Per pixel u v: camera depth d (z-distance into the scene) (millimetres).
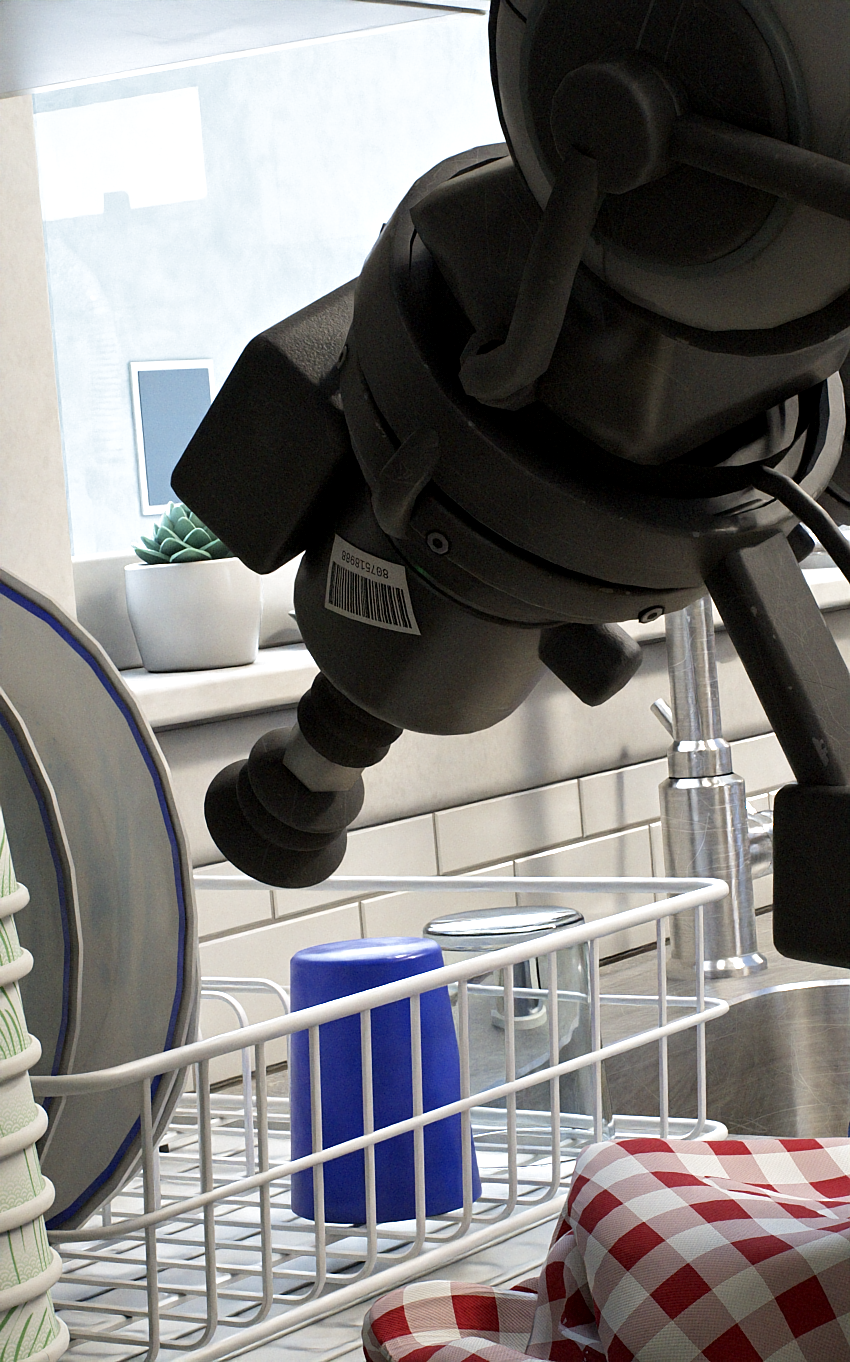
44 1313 696
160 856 1156
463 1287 1074
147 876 1163
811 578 2199
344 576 483
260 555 495
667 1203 1022
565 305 401
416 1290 1070
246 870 536
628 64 382
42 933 1110
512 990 1233
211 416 488
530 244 423
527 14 401
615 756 2028
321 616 489
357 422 454
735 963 1910
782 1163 1076
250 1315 1224
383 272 444
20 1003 699
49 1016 1107
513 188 424
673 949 1928
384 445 449
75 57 1391
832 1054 1867
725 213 387
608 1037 1748
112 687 1160
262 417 482
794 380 450
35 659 1191
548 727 1967
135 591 1718
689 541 439
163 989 1156
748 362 438
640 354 420
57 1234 1047
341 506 487
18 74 1431
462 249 430
